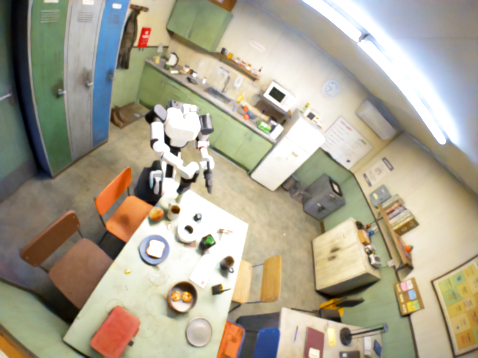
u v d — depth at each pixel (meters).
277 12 1.979
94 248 1.006
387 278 1.632
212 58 2.805
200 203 1.423
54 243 0.716
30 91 0.823
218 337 0.801
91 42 1.083
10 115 0.837
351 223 2.311
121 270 0.815
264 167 3.030
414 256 1.470
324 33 1.561
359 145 2.944
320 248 2.590
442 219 1.348
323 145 3.149
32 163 1.252
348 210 2.938
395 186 2.242
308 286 2.193
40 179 1.355
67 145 1.450
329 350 0.963
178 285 0.915
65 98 1.157
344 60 1.974
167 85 2.675
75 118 1.389
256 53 2.602
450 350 0.528
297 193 3.777
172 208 1.209
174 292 0.871
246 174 3.296
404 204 1.957
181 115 1.272
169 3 2.076
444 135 0.996
